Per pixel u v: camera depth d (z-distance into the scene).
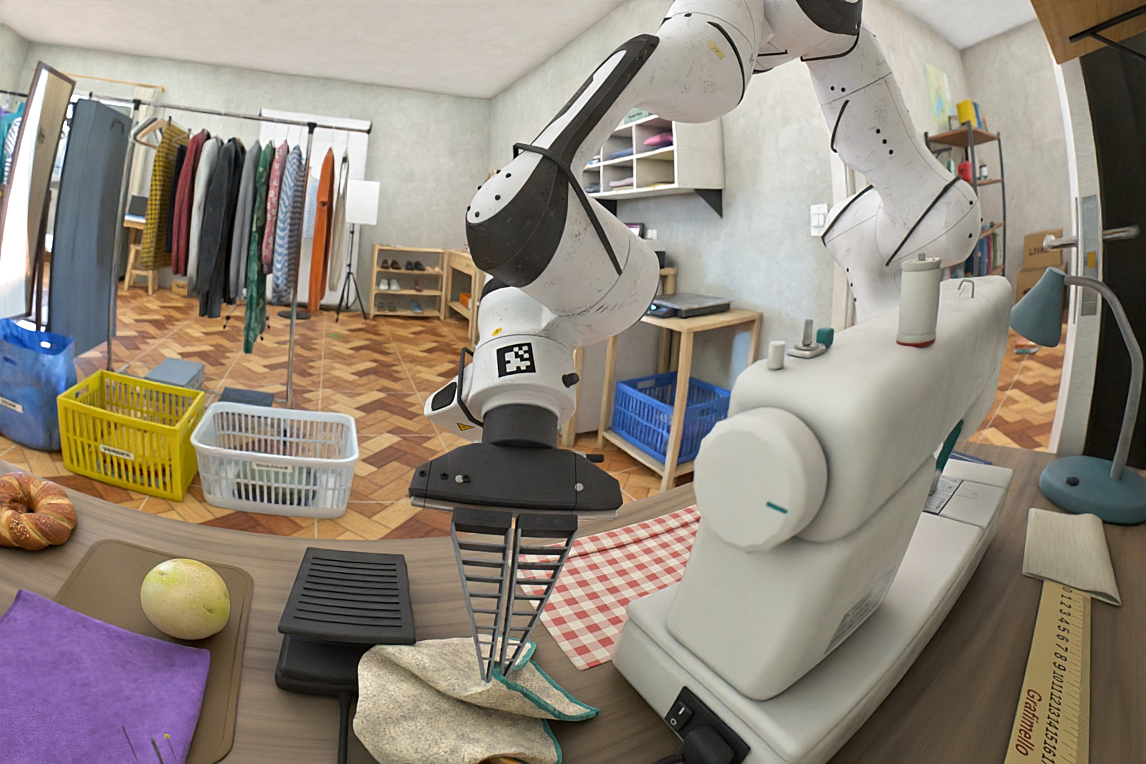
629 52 0.379
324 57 4.466
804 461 0.106
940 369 0.111
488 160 5.361
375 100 5.260
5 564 0.122
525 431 0.269
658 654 0.116
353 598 0.202
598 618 0.202
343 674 0.131
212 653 0.135
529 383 0.293
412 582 0.269
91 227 1.729
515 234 0.303
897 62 2.107
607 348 1.847
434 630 0.204
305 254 4.534
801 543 0.094
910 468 0.092
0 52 3.898
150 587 0.157
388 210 4.968
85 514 0.244
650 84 0.363
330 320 4.075
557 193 0.311
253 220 1.841
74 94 4.483
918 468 0.095
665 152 1.949
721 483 0.136
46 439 0.977
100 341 1.732
